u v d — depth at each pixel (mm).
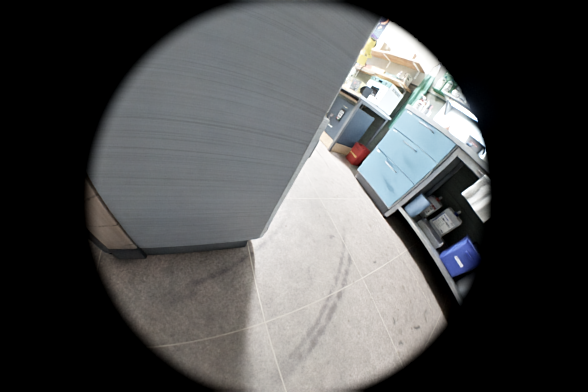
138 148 187
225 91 180
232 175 303
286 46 157
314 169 1371
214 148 242
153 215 307
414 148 1038
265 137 260
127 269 380
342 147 1945
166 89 149
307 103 232
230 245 579
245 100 199
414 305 758
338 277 713
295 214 891
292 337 463
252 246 651
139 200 260
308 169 1324
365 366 446
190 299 424
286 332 469
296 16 129
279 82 193
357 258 850
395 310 689
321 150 1786
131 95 132
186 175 263
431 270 1098
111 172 191
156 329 319
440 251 991
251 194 370
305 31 146
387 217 1363
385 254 980
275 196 409
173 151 217
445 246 1116
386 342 544
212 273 511
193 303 420
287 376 365
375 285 762
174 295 409
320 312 563
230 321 430
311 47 164
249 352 385
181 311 388
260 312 487
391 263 941
